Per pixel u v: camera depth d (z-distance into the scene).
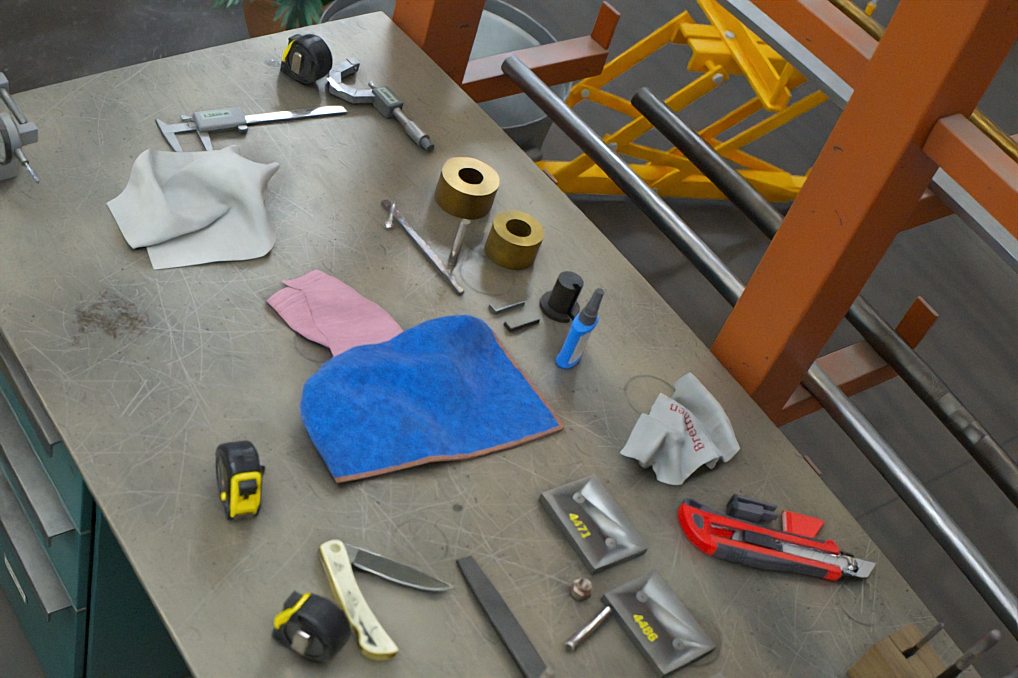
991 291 2.802
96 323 1.409
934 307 2.757
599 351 1.407
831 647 1.193
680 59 3.266
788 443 1.340
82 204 1.519
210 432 1.326
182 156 1.561
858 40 1.135
